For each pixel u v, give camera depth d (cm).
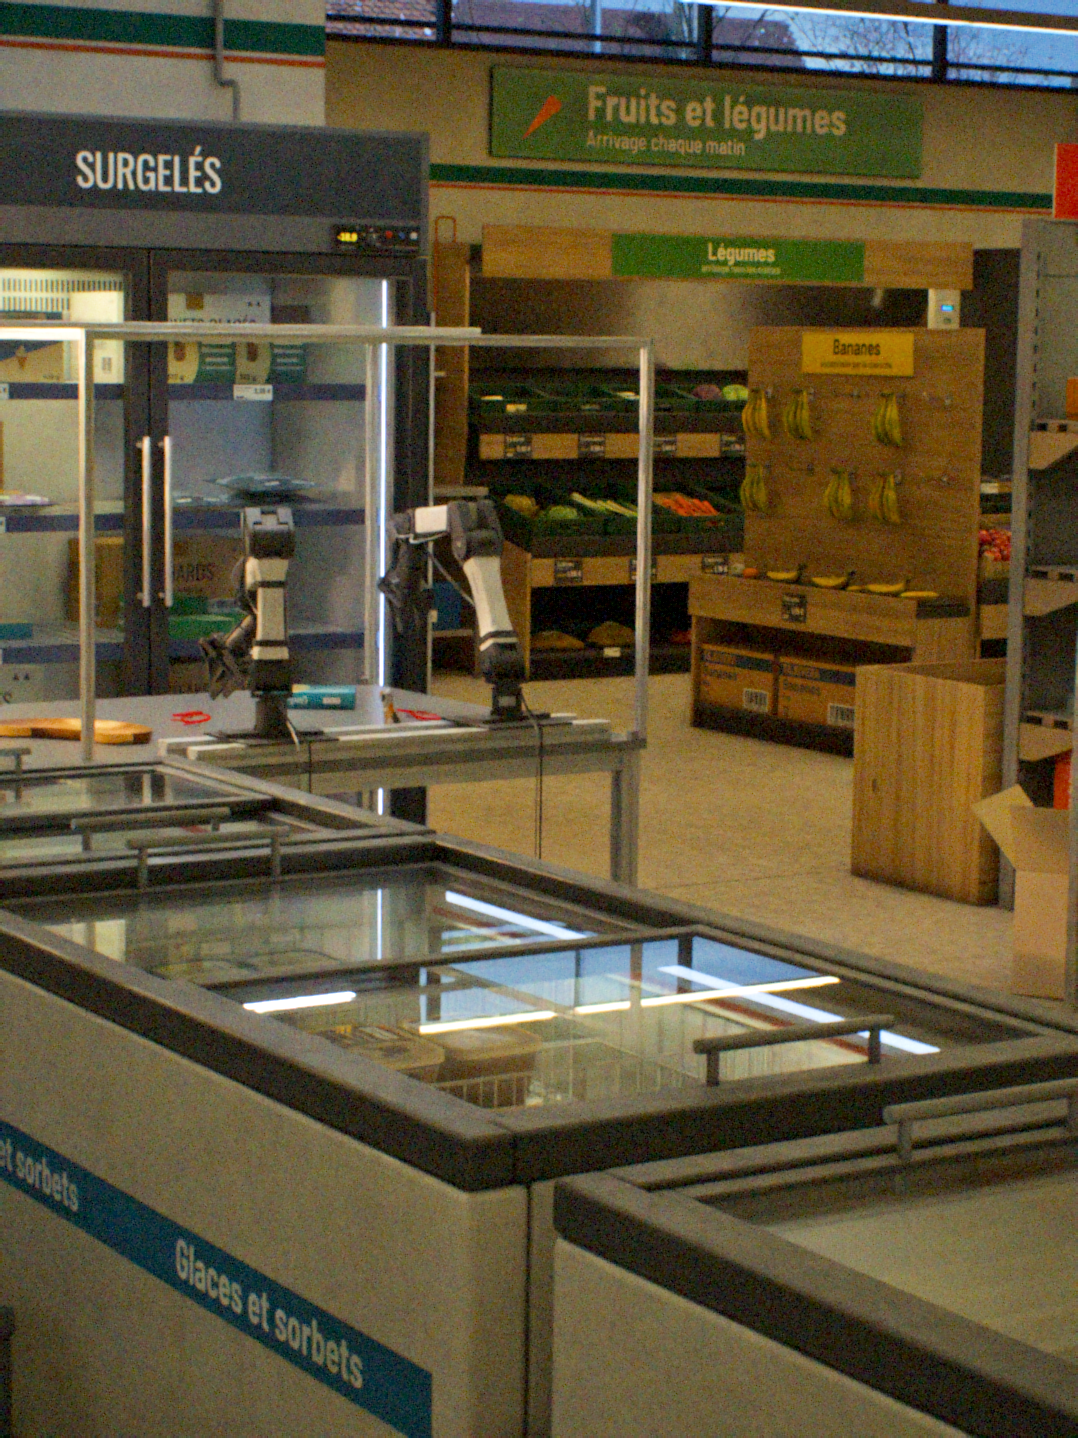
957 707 854.8
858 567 1182.7
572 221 1477.7
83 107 772.3
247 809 479.1
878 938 804.8
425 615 664.8
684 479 1500.4
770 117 1529.1
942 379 1133.4
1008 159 1615.7
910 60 1598.9
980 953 786.9
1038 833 724.8
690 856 928.6
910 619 1114.3
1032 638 843.2
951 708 857.1
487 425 1417.0
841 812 1020.3
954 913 841.8
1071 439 815.9
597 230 1431.3
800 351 1206.8
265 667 593.8
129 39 776.4
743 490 1229.5
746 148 1523.6
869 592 1144.9
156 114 783.0
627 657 1422.5
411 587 660.7
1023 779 843.5
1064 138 1634.3
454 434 1431.9
